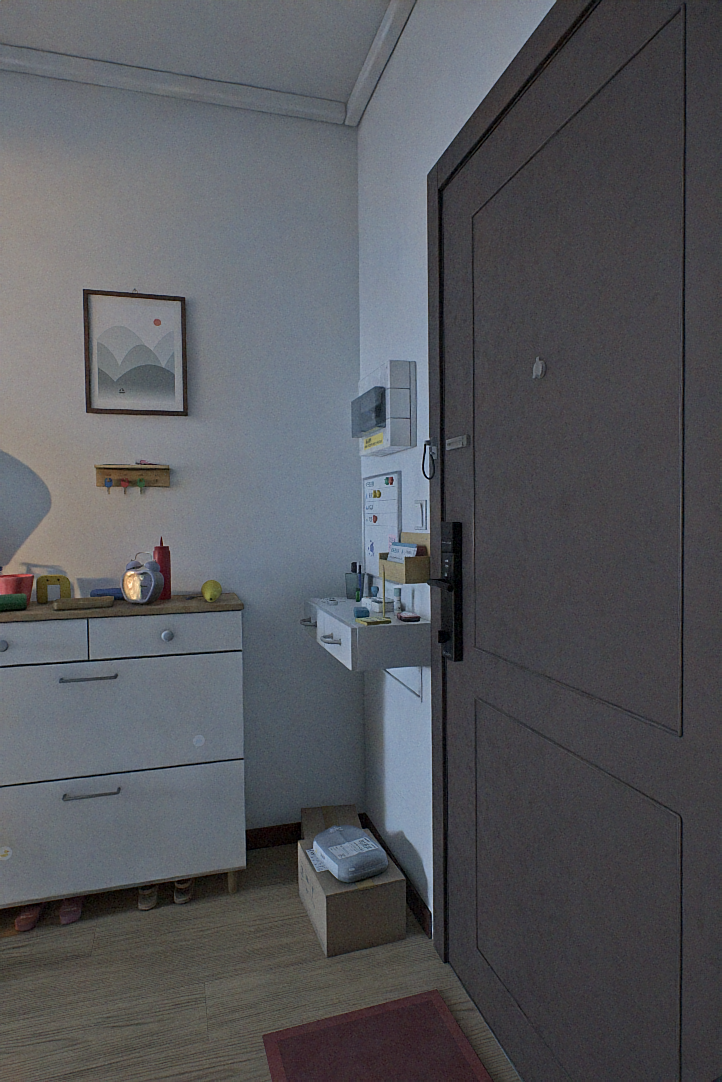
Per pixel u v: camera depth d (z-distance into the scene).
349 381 2.425
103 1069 1.429
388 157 2.079
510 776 1.402
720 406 0.847
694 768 0.903
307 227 2.365
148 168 2.207
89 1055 1.467
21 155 2.099
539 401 1.261
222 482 2.306
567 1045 1.215
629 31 0.997
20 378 2.116
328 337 2.398
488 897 1.514
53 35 1.999
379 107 2.155
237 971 1.732
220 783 2.024
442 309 1.696
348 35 2.014
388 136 2.075
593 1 1.070
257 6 1.895
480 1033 1.516
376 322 2.234
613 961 1.081
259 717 2.367
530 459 1.297
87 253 2.162
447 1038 1.493
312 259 2.373
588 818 1.138
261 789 2.377
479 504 1.516
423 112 1.792
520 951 1.376
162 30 1.984
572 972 1.195
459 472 1.617
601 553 1.089
